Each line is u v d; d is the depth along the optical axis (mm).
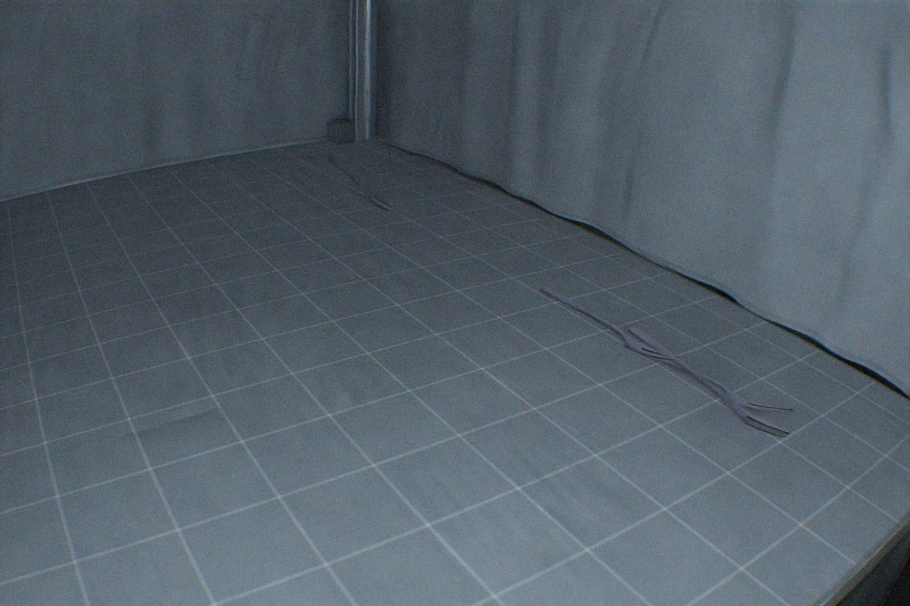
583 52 819
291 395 554
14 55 921
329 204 952
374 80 1228
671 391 571
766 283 683
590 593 387
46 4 919
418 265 777
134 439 498
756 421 518
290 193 995
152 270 759
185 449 491
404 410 541
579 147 876
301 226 877
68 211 947
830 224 611
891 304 575
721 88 667
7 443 484
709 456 496
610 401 557
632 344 611
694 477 476
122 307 681
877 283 579
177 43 1063
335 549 415
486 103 1015
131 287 721
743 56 635
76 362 588
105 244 830
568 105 865
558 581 396
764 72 622
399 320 665
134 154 1105
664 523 437
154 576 387
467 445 505
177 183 1047
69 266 772
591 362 608
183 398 546
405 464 486
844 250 604
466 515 443
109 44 1000
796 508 445
